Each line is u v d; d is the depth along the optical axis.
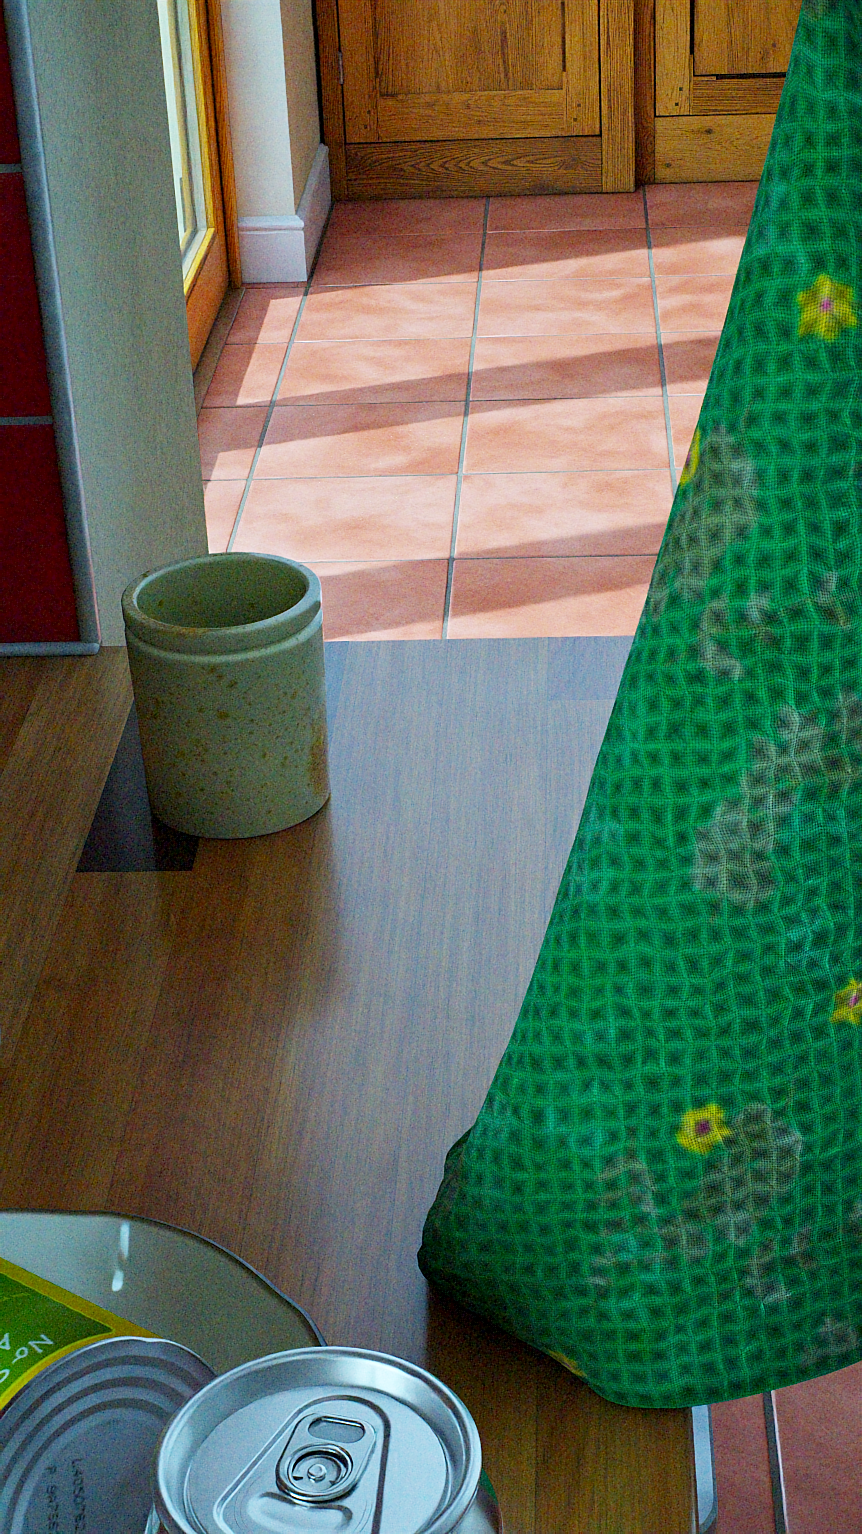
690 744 0.584
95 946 0.841
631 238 4.692
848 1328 0.632
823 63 0.535
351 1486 0.441
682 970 0.597
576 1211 0.617
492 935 0.836
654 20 5.382
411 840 0.895
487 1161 0.625
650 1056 0.603
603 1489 0.609
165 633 0.864
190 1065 0.777
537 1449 0.622
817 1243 0.623
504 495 3.585
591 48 4.842
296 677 0.881
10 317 0.980
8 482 1.014
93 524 1.040
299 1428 0.454
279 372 4.106
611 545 3.408
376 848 0.891
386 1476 0.444
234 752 0.883
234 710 0.875
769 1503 1.828
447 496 3.592
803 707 0.578
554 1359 0.651
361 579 3.344
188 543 1.289
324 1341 0.607
